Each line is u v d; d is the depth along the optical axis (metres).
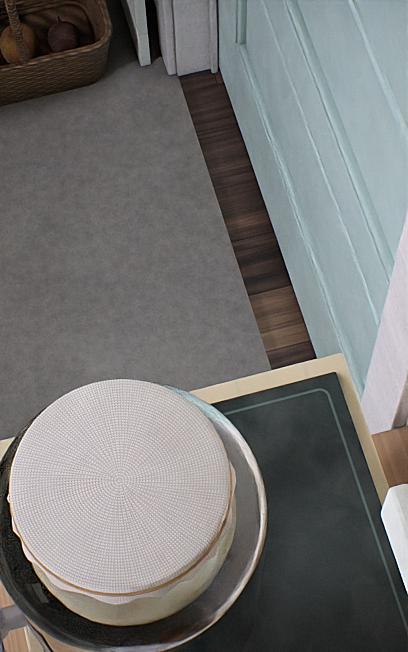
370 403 1.369
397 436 1.267
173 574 0.661
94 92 2.395
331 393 0.972
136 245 2.264
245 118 2.254
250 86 2.130
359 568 0.918
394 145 1.397
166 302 2.218
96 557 0.665
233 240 2.264
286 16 1.730
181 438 0.690
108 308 2.216
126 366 2.172
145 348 2.184
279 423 0.964
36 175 2.326
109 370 2.170
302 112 1.822
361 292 1.733
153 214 2.288
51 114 2.378
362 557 0.921
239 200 2.296
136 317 2.208
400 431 1.269
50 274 2.245
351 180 1.615
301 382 0.976
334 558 0.921
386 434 1.268
